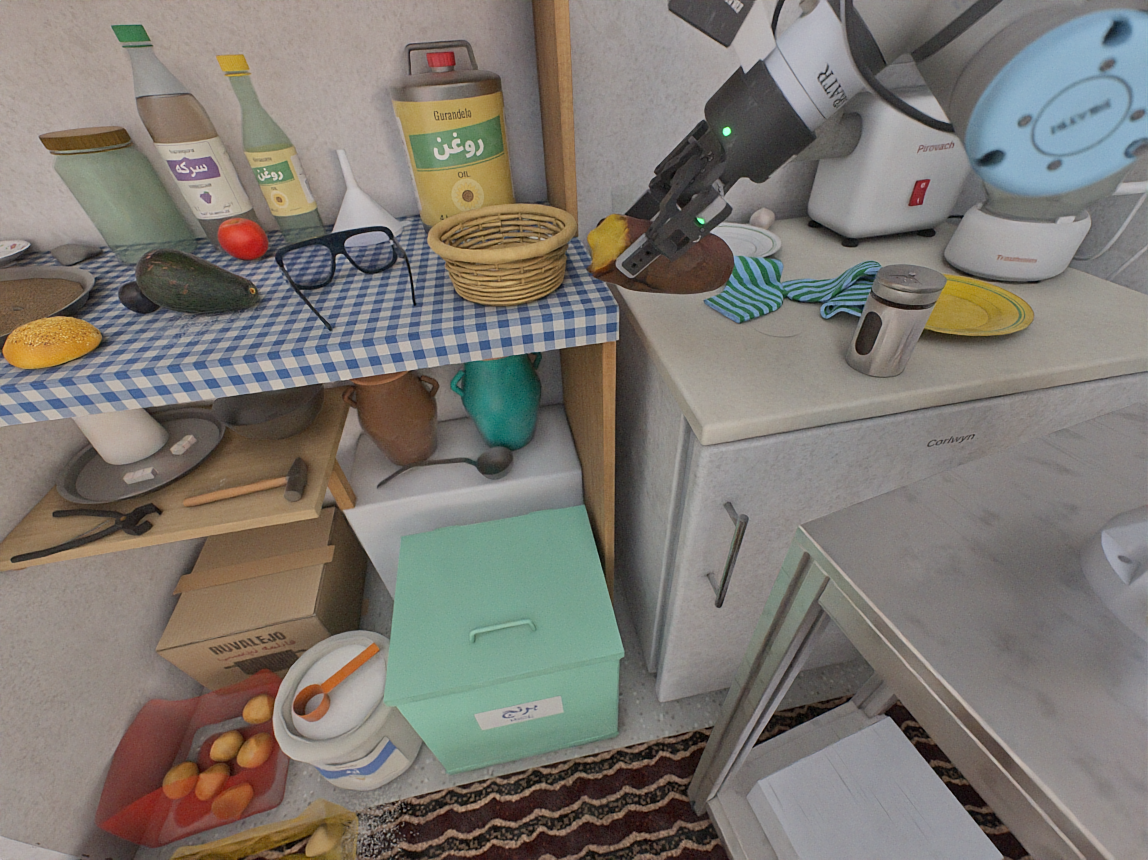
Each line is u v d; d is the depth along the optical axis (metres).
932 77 0.302
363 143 0.788
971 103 0.234
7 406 0.496
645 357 0.699
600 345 0.605
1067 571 0.336
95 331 0.534
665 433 0.661
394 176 0.826
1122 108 0.191
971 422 0.584
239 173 0.784
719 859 0.864
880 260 0.799
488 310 0.559
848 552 0.356
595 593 0.815
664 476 0.699
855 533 0.368
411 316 0.558
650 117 0.840
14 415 0.504
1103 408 0.614
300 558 1.111
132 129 0.728
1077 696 0.278
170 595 1.084
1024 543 0.354
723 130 0.338
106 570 0.941
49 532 0.781
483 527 0.935
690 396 0.544
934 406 0.561
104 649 0.913
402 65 0.734
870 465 0.603
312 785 0.981
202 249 0.781
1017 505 0.380
